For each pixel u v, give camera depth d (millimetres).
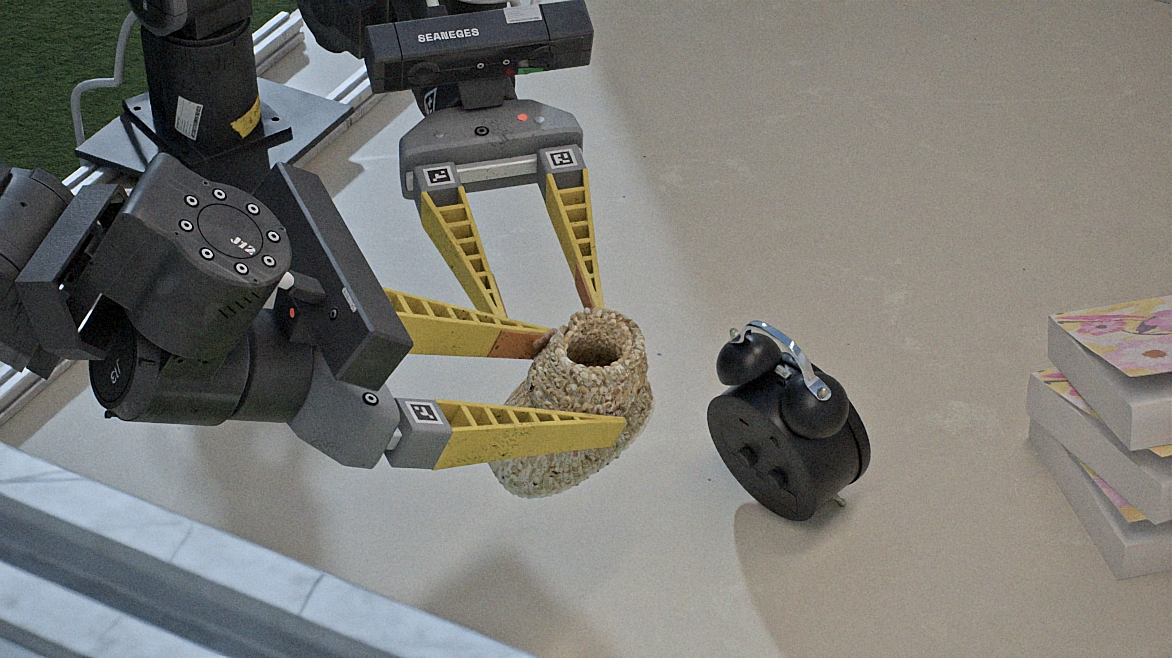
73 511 219
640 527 1421
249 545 215
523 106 1394
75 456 1477
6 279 1054
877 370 1533
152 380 1084
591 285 1301
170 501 1444
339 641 207
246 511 1436
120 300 1064
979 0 1891
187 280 1041
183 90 1661
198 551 215
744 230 1653
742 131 1750
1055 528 1416
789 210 1671
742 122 1759
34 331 1069
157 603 216
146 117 1715
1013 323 1569
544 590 1380
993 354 1544
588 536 1415
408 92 1796
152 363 1082
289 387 1126
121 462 1472
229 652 211
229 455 1476
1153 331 1390
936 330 1564
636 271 1618
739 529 1418
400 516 1431
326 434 1136
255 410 1126
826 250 1634
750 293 1598
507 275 1616
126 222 1037
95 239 1109
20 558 221
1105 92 1785
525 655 204
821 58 1826
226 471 1464
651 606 1369
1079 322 1422
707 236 1648
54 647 206
